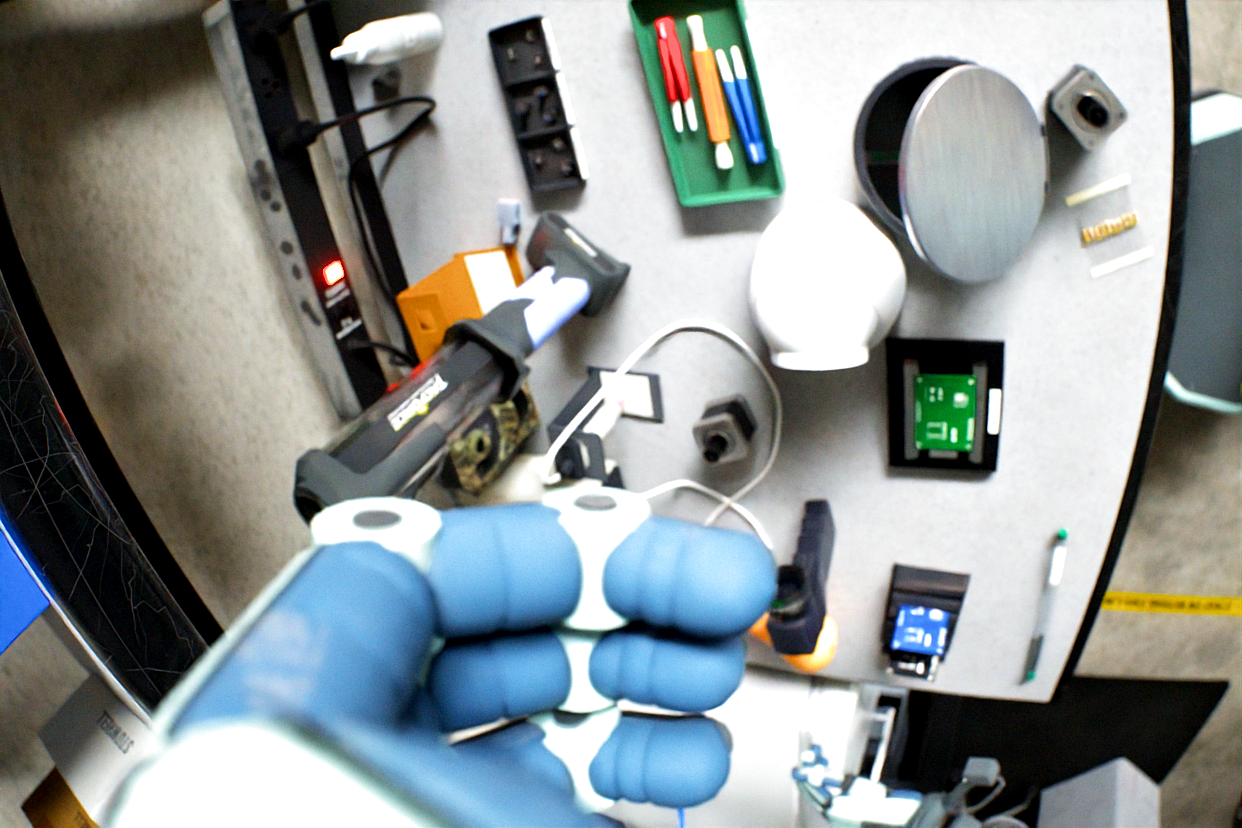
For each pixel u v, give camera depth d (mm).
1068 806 1668
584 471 602
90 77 486
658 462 713
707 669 72
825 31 421
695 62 461
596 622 71
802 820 976
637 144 535
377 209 674
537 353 704
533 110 551
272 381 756
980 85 335
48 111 453
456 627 64
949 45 387
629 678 75
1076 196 397
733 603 64
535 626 71
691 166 522
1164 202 362
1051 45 350
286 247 578
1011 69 375
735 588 64
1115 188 379
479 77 557
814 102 455
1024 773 1848
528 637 75
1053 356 468
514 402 687
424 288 625
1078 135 345
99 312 546
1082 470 502
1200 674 1336
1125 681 1474
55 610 156
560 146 557
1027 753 1791
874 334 480
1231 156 643
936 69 387
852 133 455
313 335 629
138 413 597
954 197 360
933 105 331
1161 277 390
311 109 755
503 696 73
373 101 617
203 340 665
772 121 471
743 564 65
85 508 131
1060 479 517
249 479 733
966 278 386
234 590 713
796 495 658
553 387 720
